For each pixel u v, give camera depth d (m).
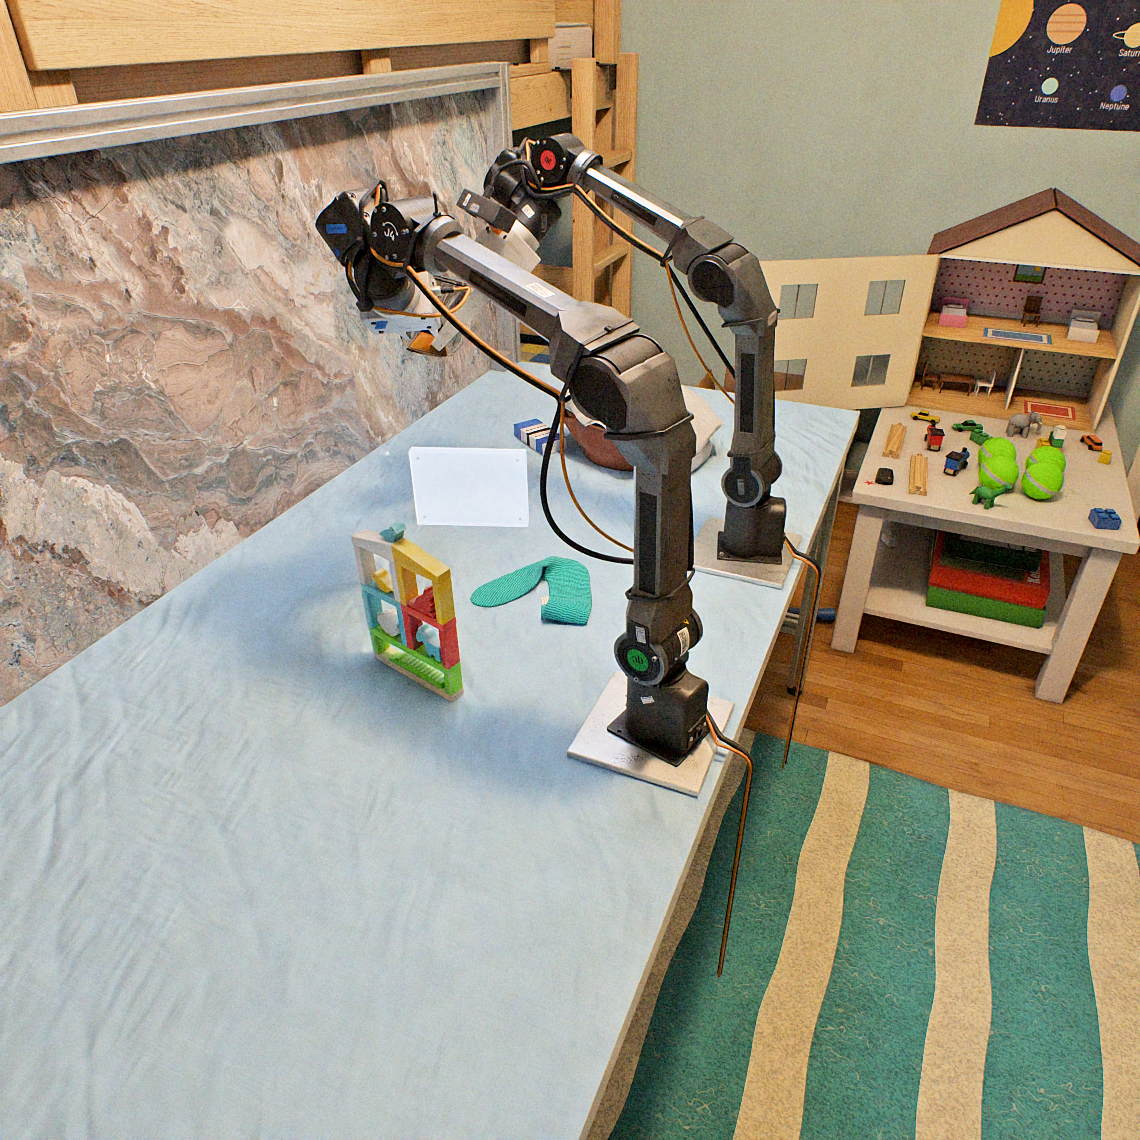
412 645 1.024
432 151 1.581
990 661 2.251
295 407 1.386
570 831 0.865
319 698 1.033
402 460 1.577
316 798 0.902
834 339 2.307
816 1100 1.343
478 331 1.881
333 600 1.204
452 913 0.787
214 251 1.168
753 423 1.166
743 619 1.165
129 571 1.151
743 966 1.530
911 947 1.561
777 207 2.612
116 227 1.025
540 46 2.097
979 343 2.528
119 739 0.976
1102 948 1.558
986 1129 1.307
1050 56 2.175
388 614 1.039
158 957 0.752
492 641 1.126
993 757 1.963
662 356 0.787
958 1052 1.404
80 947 0.760
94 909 0.792
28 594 1.022
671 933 1.585
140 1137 0.632
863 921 1.605
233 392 1.255
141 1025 0.701
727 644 1.119
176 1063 0.676
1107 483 2.057
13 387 0.952
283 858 0.839
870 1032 1.431
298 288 1.334
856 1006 1.469
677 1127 1.311
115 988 0.728
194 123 1.048
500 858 0.838
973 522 1.948
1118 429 2.546
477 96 1.679
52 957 0.752
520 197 1.194
